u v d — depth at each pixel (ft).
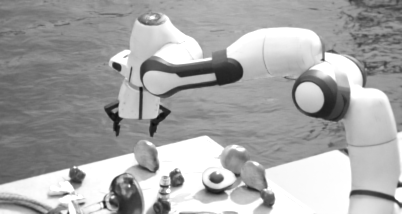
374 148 7.977
